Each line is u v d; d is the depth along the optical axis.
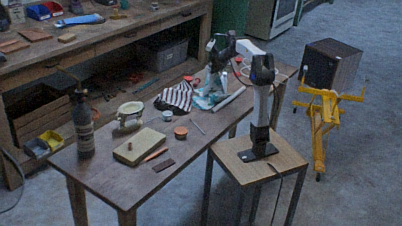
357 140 3.359
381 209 2.666
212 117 1.935
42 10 2.858
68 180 1.642
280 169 1.696
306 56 4.049
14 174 2.516
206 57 4.060
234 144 1.826
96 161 1.588
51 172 2.735
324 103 2.916
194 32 4.419
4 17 2.691
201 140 1.764
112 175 1.524
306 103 3.643
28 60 2.249
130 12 3.083
